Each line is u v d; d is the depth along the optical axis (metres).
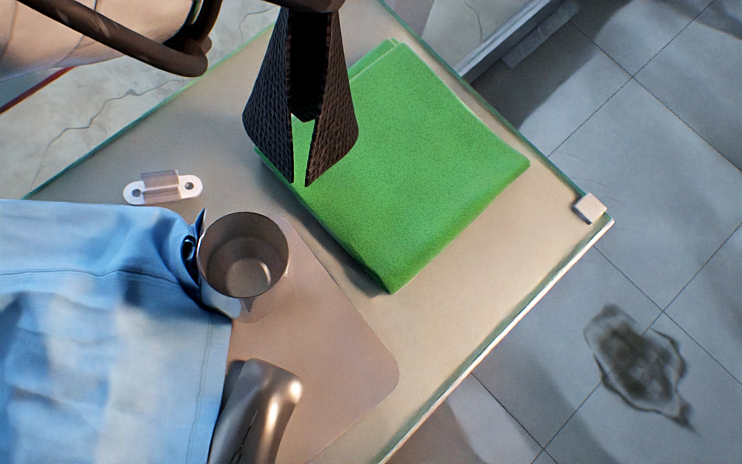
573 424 1.656
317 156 0.480
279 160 0.499
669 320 1.775
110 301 0.553
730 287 1.826
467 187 0.651
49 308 0.538
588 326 1.743
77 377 0.526
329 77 0.435
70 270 0.566
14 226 0.588
